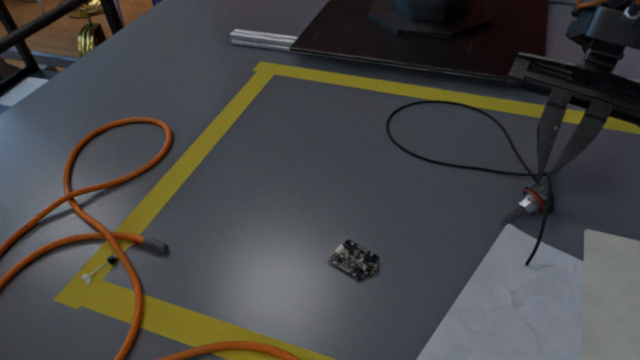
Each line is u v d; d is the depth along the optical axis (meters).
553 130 0.470
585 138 0.458
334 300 0.435
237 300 0.441
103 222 0.524
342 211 0.515
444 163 0.557
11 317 0.442
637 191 0.512
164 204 0.539
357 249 0.471
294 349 0.402
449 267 0.454
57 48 2.800
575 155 0.465
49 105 0.706
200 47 0.813
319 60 0.757
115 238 0.501
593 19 0.390
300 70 0.738
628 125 0.593
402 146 0.590
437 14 0.749
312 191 0.541
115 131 0.648
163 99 0.700
